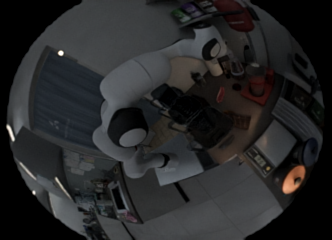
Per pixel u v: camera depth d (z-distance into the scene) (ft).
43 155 0.930
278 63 0.647
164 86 2.186
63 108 1.476
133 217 1.363
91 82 1.545
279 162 0.506
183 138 2.353
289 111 0.639
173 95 2.450
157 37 1.342
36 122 1.001
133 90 0.609
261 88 0.944
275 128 0.747
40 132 1.198
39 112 1.006
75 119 1.804
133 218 1.375
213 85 1.986
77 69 1.206
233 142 1.248
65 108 1.510
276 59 0.620
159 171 2.311
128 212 1.545
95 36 0.839
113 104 0.628
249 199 1.529
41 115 1.093
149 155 1.762
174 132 6.005
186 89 2.484
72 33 0.473
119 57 1.376
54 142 1.578
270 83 0.909
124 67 0.537
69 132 1.866
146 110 2.573
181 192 3.546
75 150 2.134
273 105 0.921
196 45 0.755
